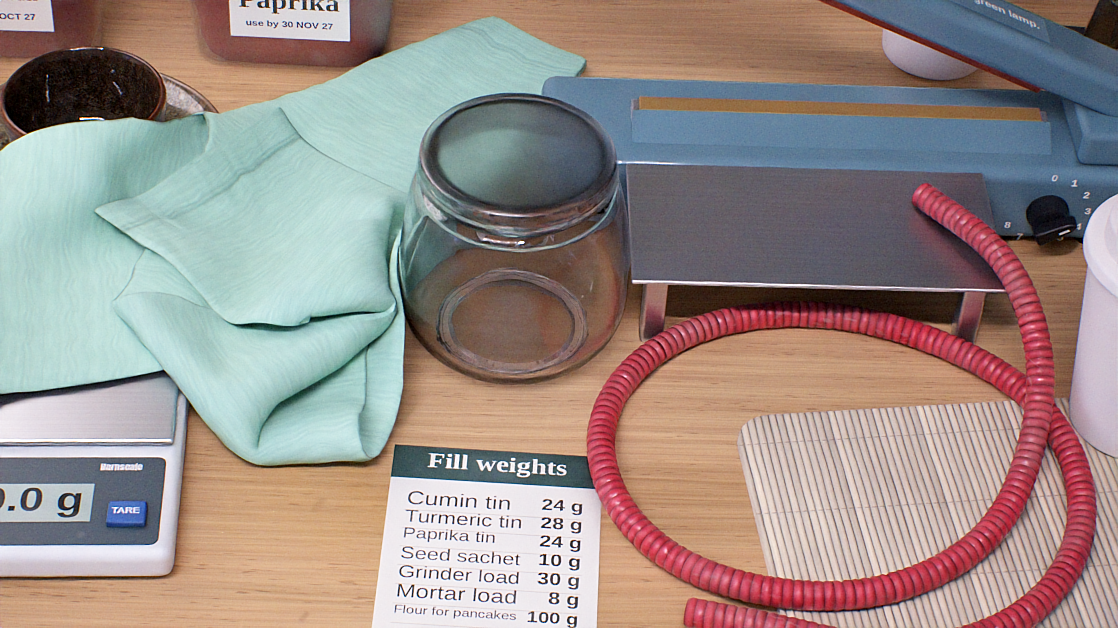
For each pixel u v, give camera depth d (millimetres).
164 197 1246
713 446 1176
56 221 1205
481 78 1372
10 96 1265
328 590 1096
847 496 1149
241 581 1098
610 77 1395
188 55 1392
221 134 1283
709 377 1212
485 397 1194
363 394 1172
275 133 1305
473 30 1393
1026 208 1279
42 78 1289
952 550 1107
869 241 1215
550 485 1150
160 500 1102
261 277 1220
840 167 1261
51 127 1231
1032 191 1270
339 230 1210
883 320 1230
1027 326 1173
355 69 1358
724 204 1231
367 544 1118
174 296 1172
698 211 1226
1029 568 1120
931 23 1217
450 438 1172
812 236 1215
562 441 1174
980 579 1113
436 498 1140
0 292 1172
